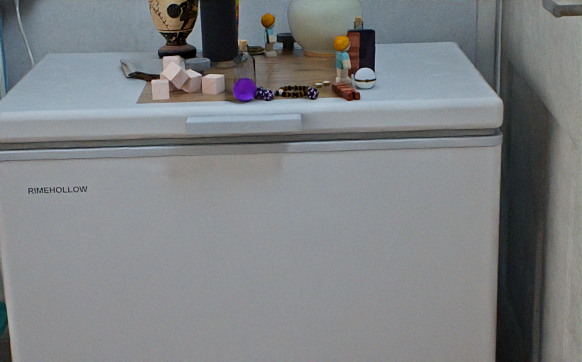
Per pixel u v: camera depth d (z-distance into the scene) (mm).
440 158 2046
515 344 2545
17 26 2644
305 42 2388
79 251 2091
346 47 2127
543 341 2231
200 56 2446
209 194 2061
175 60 2117
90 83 2221
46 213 2068
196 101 2052
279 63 2353
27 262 2097
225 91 2122
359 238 2091
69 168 2042
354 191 2063
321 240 2091
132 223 2076
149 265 2102
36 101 2088
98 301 2122
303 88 2099
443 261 2108
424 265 2109
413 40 2667
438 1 2640
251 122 1982
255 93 2033
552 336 2139
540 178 2222
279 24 2651
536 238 2266
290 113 2013
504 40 2612
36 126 2014
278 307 2131
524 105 2388
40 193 2056
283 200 2067
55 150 2031
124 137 2025
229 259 2100
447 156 2045
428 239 2094
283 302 2128
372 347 2159
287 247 2095
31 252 2091
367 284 2120
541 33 2169
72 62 2423
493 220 2086
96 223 2075
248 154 2039
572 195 1948
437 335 2153
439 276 2117
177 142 2041
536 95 2232
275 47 2523
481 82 2136
